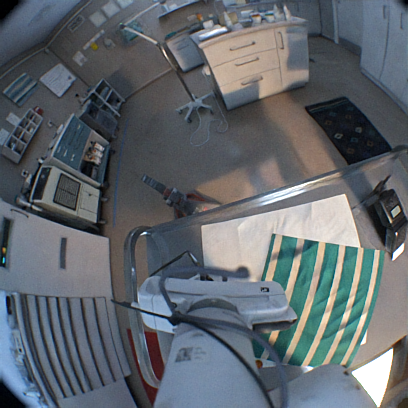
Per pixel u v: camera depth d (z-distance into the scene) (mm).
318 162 1065
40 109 1224
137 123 2242
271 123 1340
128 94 2875
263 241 349
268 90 1345
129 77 2532
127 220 1555
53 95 1477
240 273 74
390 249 204
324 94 1242
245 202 371
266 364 234
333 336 207
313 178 353
